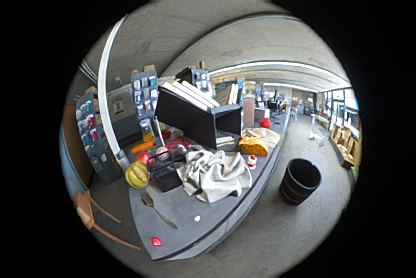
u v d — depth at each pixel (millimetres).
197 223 160
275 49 1180
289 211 694
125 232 444
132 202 187
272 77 4322
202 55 2047
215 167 286
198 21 578
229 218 209
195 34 967
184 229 144
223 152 384
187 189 246
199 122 451
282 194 899
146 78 1373
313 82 2211
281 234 465
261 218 771
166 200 217
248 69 3512
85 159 994
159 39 833
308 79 2222
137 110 1551
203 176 243
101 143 1038
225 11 329
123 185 1275
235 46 1504
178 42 1148
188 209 195
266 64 2439
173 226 145
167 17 320
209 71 3983
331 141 1467
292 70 2144
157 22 352
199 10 306
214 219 168
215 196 206
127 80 2076
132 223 643
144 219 148
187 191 239
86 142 666
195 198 226
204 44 1420
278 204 861
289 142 2210
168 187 244
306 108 6074
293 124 3643
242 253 418
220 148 452
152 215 165
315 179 647
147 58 1372
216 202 211
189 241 116
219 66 3251
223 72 4299
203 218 172
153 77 1473
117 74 1269
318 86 2246
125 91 2456
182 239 119
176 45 1251
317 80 1663
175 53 1630
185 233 134
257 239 535
